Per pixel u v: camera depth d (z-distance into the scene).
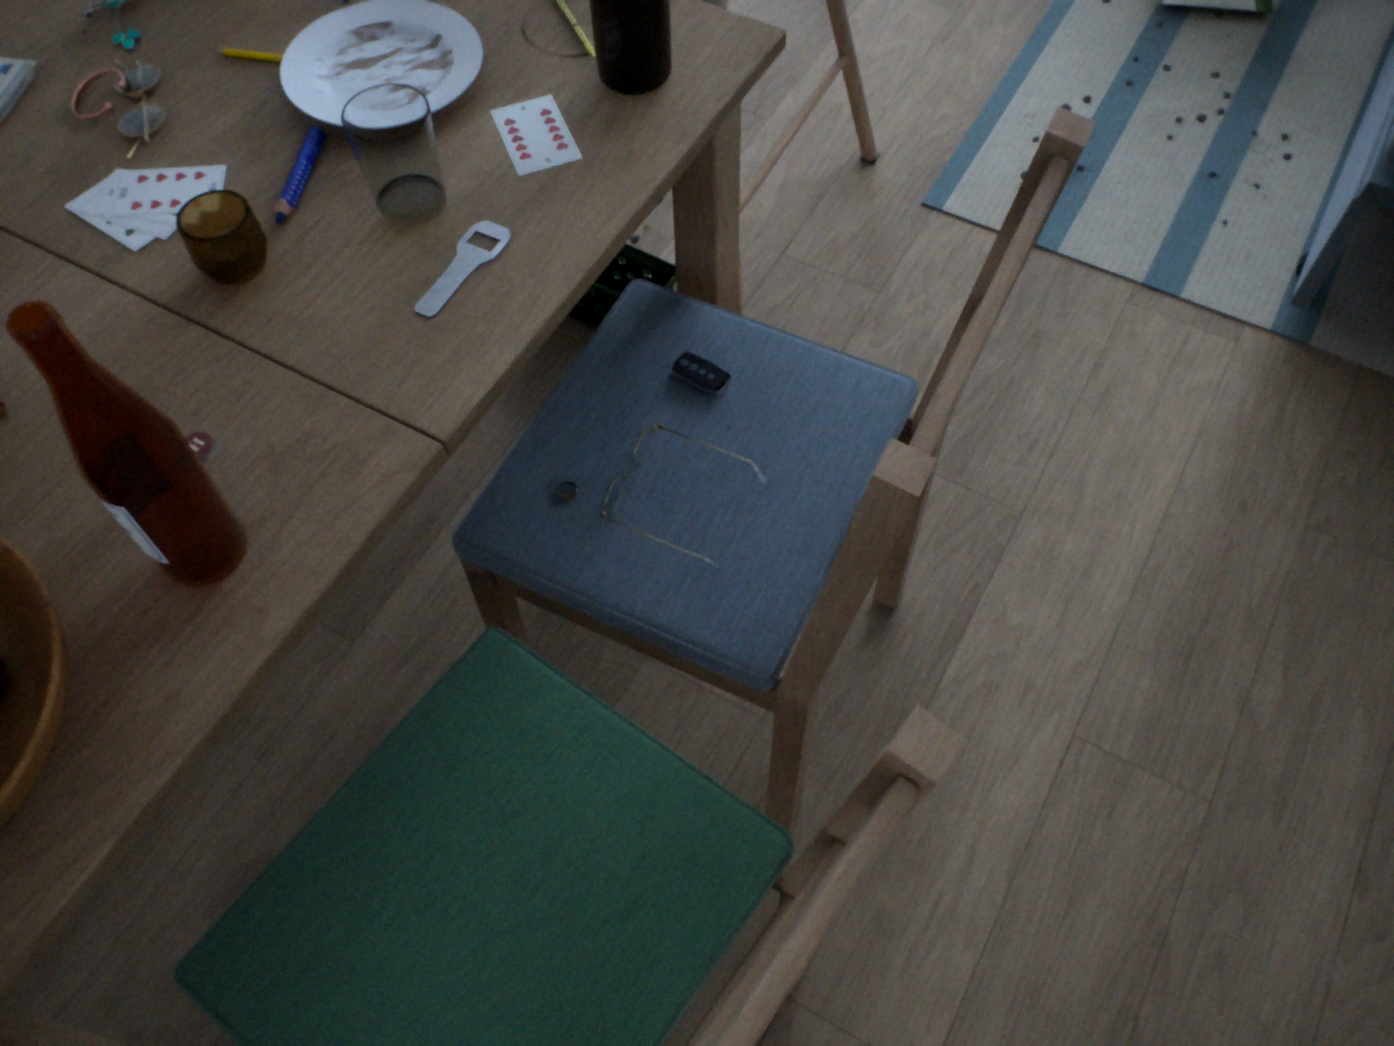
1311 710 1.592
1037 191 0.936
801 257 2.054
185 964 0.992
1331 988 1.404
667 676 1.633
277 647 0.838
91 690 0.820
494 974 0.983
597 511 1.226
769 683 1.133
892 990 1.411
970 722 1.591
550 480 1.248
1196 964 1.421
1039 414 1.865
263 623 0.846
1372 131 1.876
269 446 0.929
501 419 1.875
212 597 0.858
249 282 1.024
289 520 0.892
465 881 1.024
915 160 2.181
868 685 1.622
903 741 0.674
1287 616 1.668
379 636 1.673
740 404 1.298
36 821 0.770
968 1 2.433
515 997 0.973
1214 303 1.976
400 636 1.673
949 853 1.497
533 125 1.126
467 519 1.225
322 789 1.554
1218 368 1.909
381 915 1.010
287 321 0.999
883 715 1.598
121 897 1.483
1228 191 2.118
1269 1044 1.373
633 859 1.032
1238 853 1.491
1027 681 1.621
